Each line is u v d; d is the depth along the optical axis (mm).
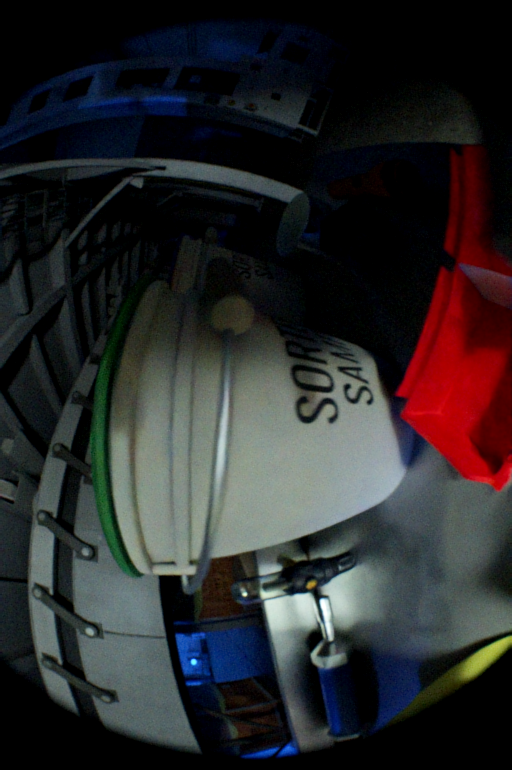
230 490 98
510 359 80
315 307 349
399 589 127
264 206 3348
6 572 526
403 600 115
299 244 316
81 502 857
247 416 104
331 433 123
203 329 116
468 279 86
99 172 886
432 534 122
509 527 56
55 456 950
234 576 1726
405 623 96
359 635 136
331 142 1298
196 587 80
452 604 66
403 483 169
